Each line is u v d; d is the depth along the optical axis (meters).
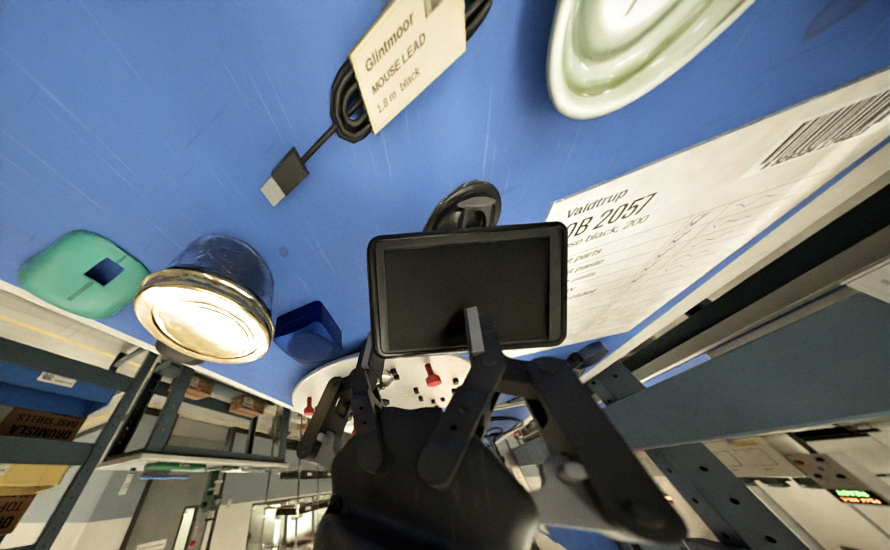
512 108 0.116
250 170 0.131
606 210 0.165
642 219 0.173
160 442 1.134
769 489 2.587
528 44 0.099
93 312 0.193
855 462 1.538
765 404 0.232
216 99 0.107
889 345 0.163
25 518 2.604
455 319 0.129
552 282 0.126
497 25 0.094
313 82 0.104
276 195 0.139
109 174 0.128
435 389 0.400
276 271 0.193
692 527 3.464
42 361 0.833
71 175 0.128
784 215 0.180
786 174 0.152
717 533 0.342
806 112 0.125
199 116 0.111
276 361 0.329
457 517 0.067
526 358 0.379
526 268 0.127
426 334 0.130
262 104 0.109
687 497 0.369
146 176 0.130
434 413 0.091
